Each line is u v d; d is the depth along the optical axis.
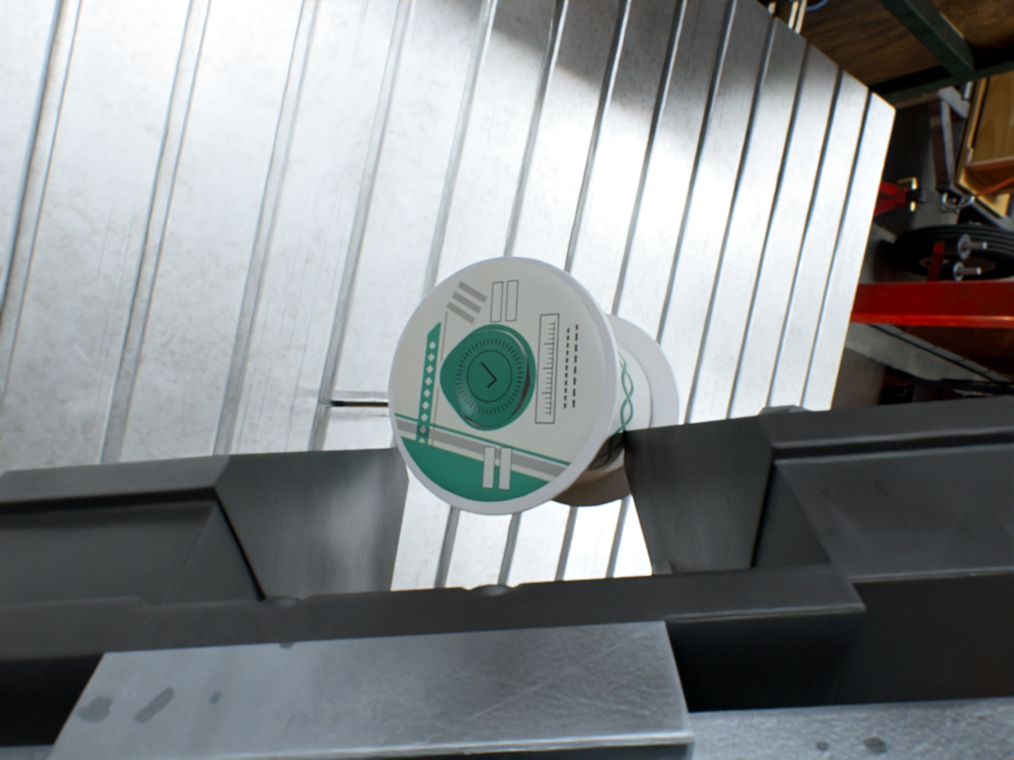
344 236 0.410
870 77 1.735
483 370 0.134
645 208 0.538
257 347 0.391
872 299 1.390
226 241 0.374
